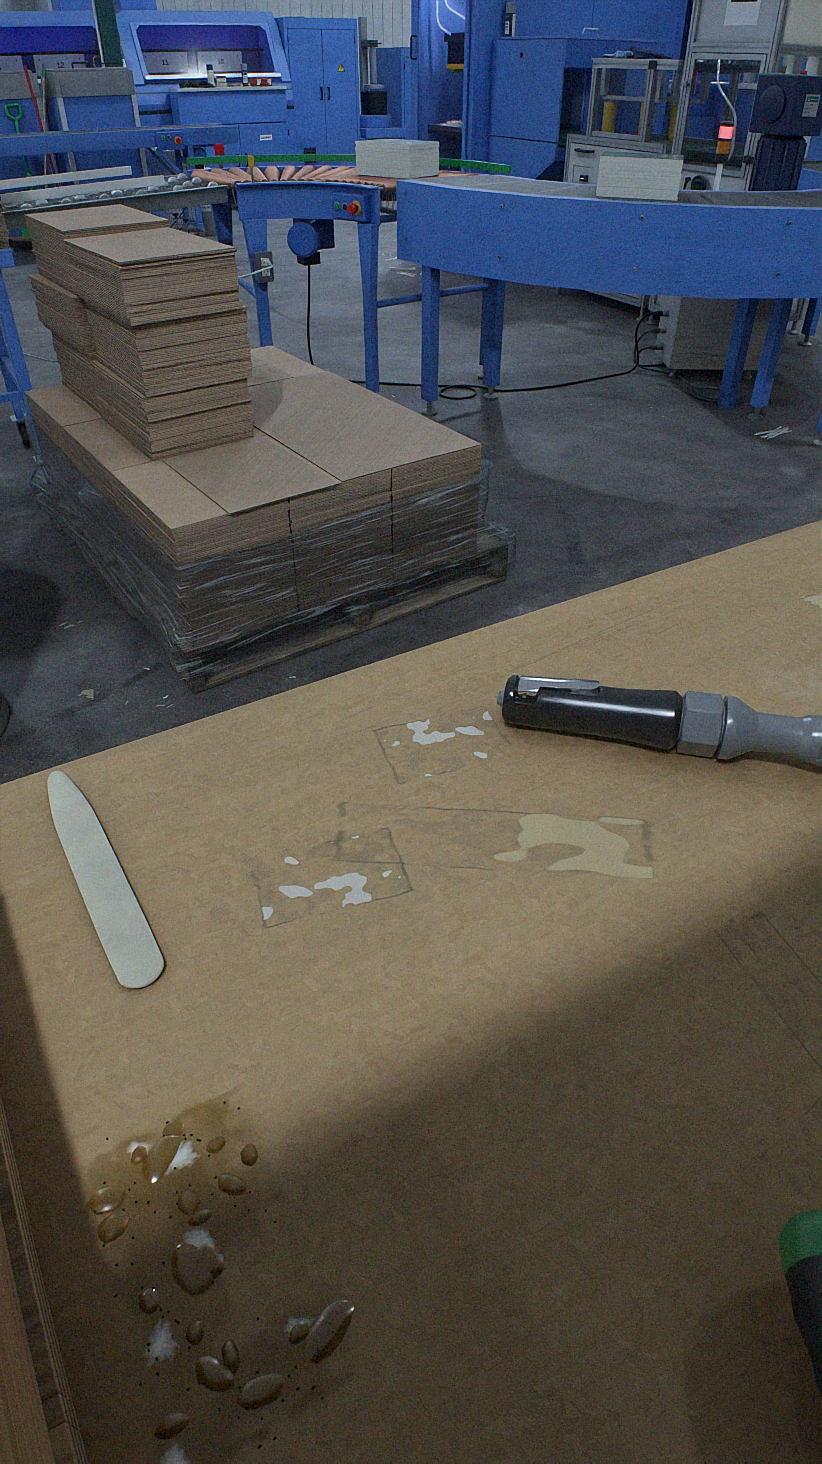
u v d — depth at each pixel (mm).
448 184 3082
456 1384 279
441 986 402
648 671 606
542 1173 334
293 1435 267
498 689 588
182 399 2073
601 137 4795
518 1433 268
